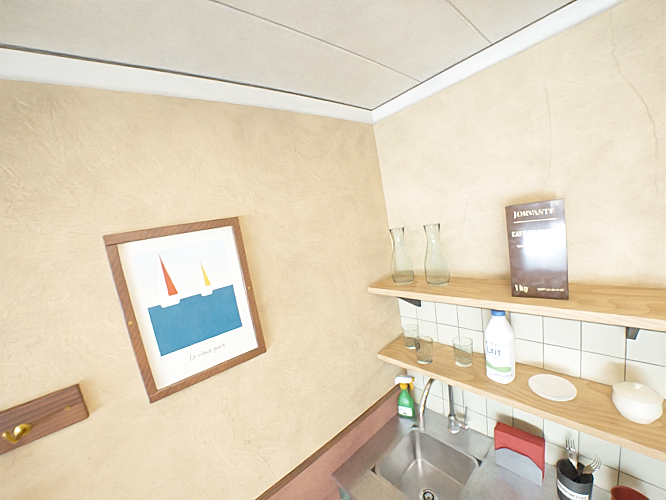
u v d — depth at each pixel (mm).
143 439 604
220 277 731
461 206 944
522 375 810
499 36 683
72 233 532
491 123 804
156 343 624
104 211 570
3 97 459
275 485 824
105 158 570
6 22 393
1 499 444
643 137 552
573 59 615
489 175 845
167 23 477
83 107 541
